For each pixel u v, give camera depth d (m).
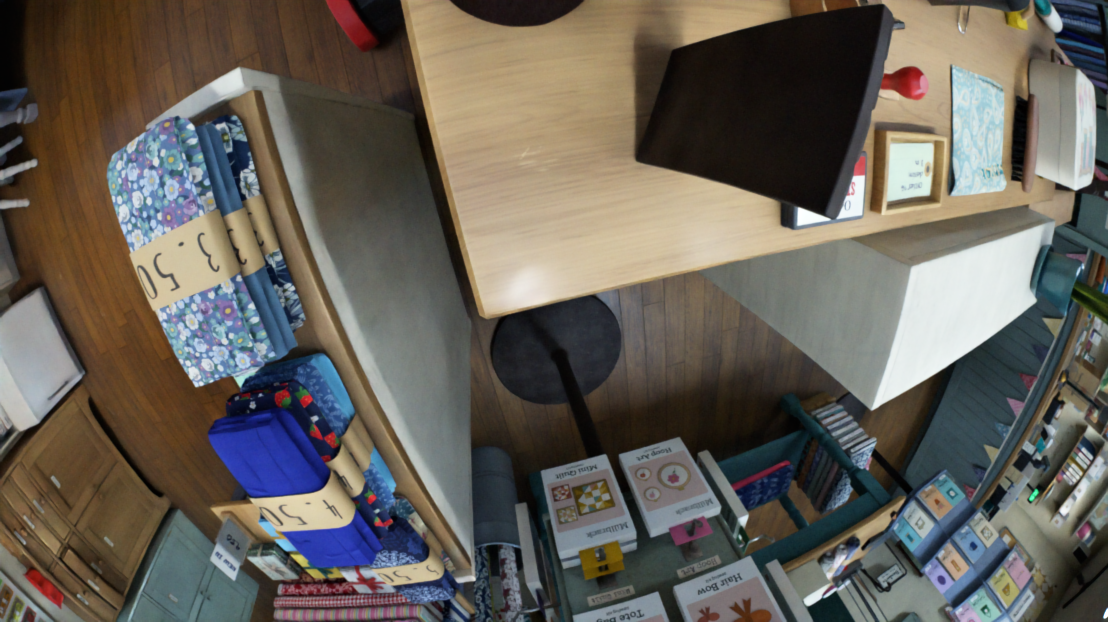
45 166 0.606
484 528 1.172
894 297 0.367
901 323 0.367
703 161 0.182
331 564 0.302
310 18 0.745
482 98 0.226
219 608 1.454
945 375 2.064
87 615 0.636
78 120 0.605
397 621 0.785
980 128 0.270
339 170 0.380
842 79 0.098
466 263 0.281
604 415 1.547
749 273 0.698
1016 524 1.964
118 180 0.148
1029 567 1.502
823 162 0.110
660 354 1.450
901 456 2.494
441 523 0.456
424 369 0.577
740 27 0.219
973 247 0.340
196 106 0.194
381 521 0.339
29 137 0.509
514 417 1.477
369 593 0.866
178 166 0.162
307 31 0.761
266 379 0.275
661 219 0.285
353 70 0.848
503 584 1.044
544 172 0.256
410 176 0.767
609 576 0.523
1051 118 0.217
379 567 0.402
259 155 0.235
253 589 1.801
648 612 0.419
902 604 2.122
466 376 0.932
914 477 2.409
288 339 0.270
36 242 0.709
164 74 0.678
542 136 0.244
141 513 1.211
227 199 0.205
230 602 1.561
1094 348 1.205
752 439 1.816
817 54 0.108
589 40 0.216
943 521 1.073
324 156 0.342
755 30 0.143
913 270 0.332
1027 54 0.209
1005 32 0.197
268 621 2.164
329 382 0.322
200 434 1.285
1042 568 1.366
